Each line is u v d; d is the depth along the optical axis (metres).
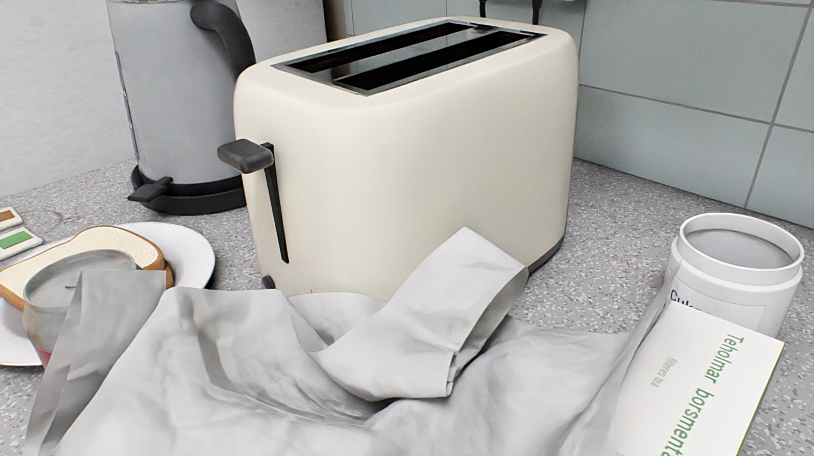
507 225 0.424
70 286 0.311
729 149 0.553
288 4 0.842
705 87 0.546
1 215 0.609
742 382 0.291
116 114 0.729
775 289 0.368
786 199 0.534
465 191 0.372
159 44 0.535
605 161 0.655
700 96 0.553
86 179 0.691
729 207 0.570
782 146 0.519
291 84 0.353
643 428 0.269
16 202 0.646
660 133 0.595
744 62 0.515
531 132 0.405
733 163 0.555
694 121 0.566
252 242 0.552
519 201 0.425
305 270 0.378
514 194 0.416
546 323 0.434
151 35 0.532
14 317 0.456
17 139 0.665
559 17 0.627
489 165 0.382
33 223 0.603
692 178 0.590
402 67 0.391
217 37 0.555
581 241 0.529
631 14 0.570
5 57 0.631
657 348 0.313
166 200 0.596
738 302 0.374
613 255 0.508
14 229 0.594
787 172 0.525
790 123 0.508
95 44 0.686
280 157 0.348
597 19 0.597
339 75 0.362
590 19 0.602
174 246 0.525
